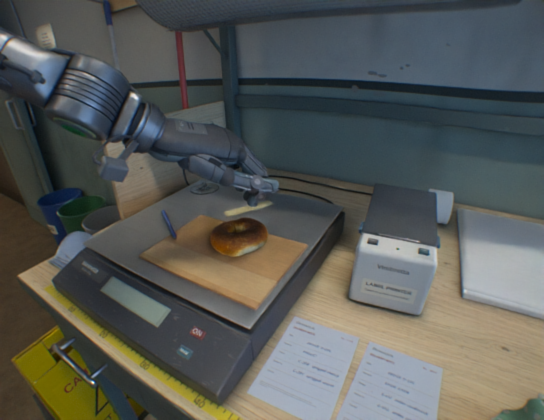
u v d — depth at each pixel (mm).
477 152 722
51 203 1922
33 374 718
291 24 830
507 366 354
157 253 498
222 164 379
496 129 652
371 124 842
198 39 1010
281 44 873
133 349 405
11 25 1617
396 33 705
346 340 414
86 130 292
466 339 396
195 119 909
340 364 379
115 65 1215
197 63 1056
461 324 422
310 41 826
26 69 245
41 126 1944
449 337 403
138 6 1078
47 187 2006
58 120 280
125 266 473
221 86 1047
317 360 387
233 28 904
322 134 934
